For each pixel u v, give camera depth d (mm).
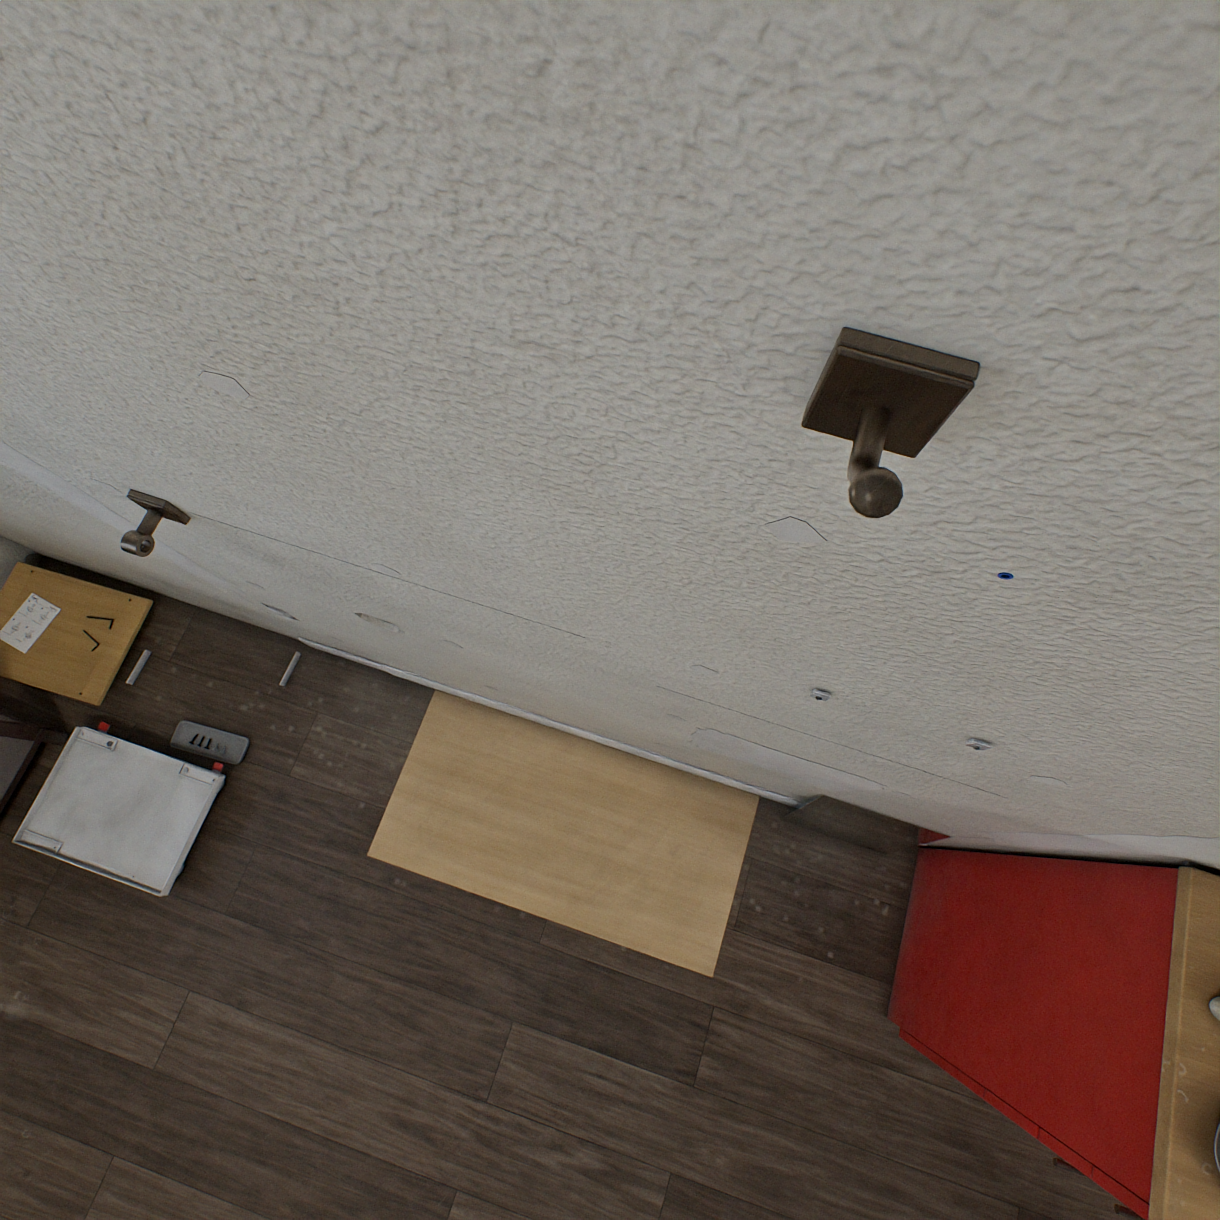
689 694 999
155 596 2038
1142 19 157
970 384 261
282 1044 1701
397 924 1783
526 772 1897
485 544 656
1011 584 413
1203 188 185
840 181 215
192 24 236
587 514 515
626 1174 1628
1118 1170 942
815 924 1790
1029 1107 1144
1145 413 262
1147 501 307
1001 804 1028
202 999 1729
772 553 477
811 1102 1674
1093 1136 1000
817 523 419
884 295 249
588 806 1872
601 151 232
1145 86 169
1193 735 543
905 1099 1677
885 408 286
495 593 813
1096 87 172
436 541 696
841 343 266
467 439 462
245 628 2011
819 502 395
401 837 1845
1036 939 1260
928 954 1623
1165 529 321
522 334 337
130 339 483
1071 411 273
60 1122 1650
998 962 1350
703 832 1854
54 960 1752
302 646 1997
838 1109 1670
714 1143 1647
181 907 1791
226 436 604
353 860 1827
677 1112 1665
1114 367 247
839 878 1823
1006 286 231
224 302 397
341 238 314
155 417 617
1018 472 317
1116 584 378
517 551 645
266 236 329
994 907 1421
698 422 360
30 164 335
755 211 234
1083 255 213
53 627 1900
